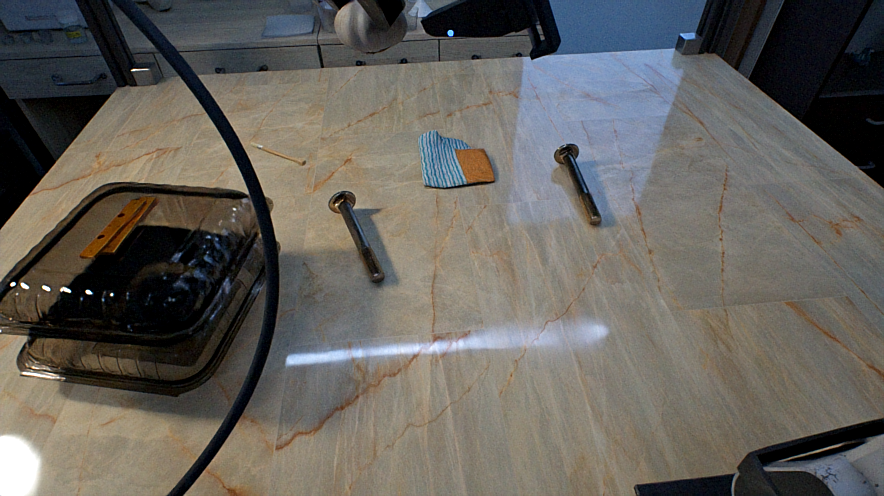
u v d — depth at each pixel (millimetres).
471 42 1195
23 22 1187
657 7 1783
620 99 974
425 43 1187
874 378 520
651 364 536
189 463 465
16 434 489
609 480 449
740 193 751
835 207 724
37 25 1194
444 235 692
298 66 1199
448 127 906
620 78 1042
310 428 489
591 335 565
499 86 1023
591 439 477
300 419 496
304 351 555
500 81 1040
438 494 442
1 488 451
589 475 452
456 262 653
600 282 624
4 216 1198
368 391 517
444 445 474
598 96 985
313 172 808
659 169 800
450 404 505
